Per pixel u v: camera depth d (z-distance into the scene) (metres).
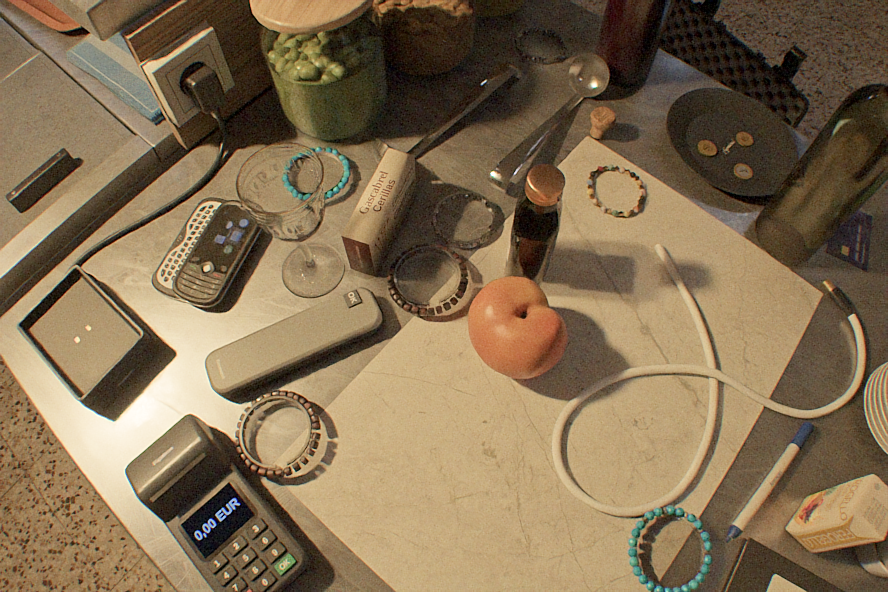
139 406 0.520
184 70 0.563
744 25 2.048
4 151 0.652
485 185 0.627
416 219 0.608
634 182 0.626
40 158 0.643
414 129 0.664
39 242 0.581
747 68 1.381
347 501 0.481
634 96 0.688
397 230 0.598
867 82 1.925
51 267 0.614
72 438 0.505
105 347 0.522
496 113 0.675
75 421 0.512
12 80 0.713
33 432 1.366
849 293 0.564
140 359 0.526
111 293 0.563
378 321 0.536
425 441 0.503
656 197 0.617
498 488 0.484
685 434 0.501
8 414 1.387
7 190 0.622
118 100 0.675
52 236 0.591
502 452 0.498
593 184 0.625
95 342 0.524
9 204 0.613
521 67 0.711
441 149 0.650
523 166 0.638
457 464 0.494
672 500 0.469
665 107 0.681
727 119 0.668
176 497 0.448
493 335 0.475
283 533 0.446
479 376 0.529
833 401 0.512
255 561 0.436
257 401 0.511
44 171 0.604
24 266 0.581
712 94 0.670
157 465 0.448
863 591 0.433
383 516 0.475
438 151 0.649
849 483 0.401
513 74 0.668
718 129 0.660
